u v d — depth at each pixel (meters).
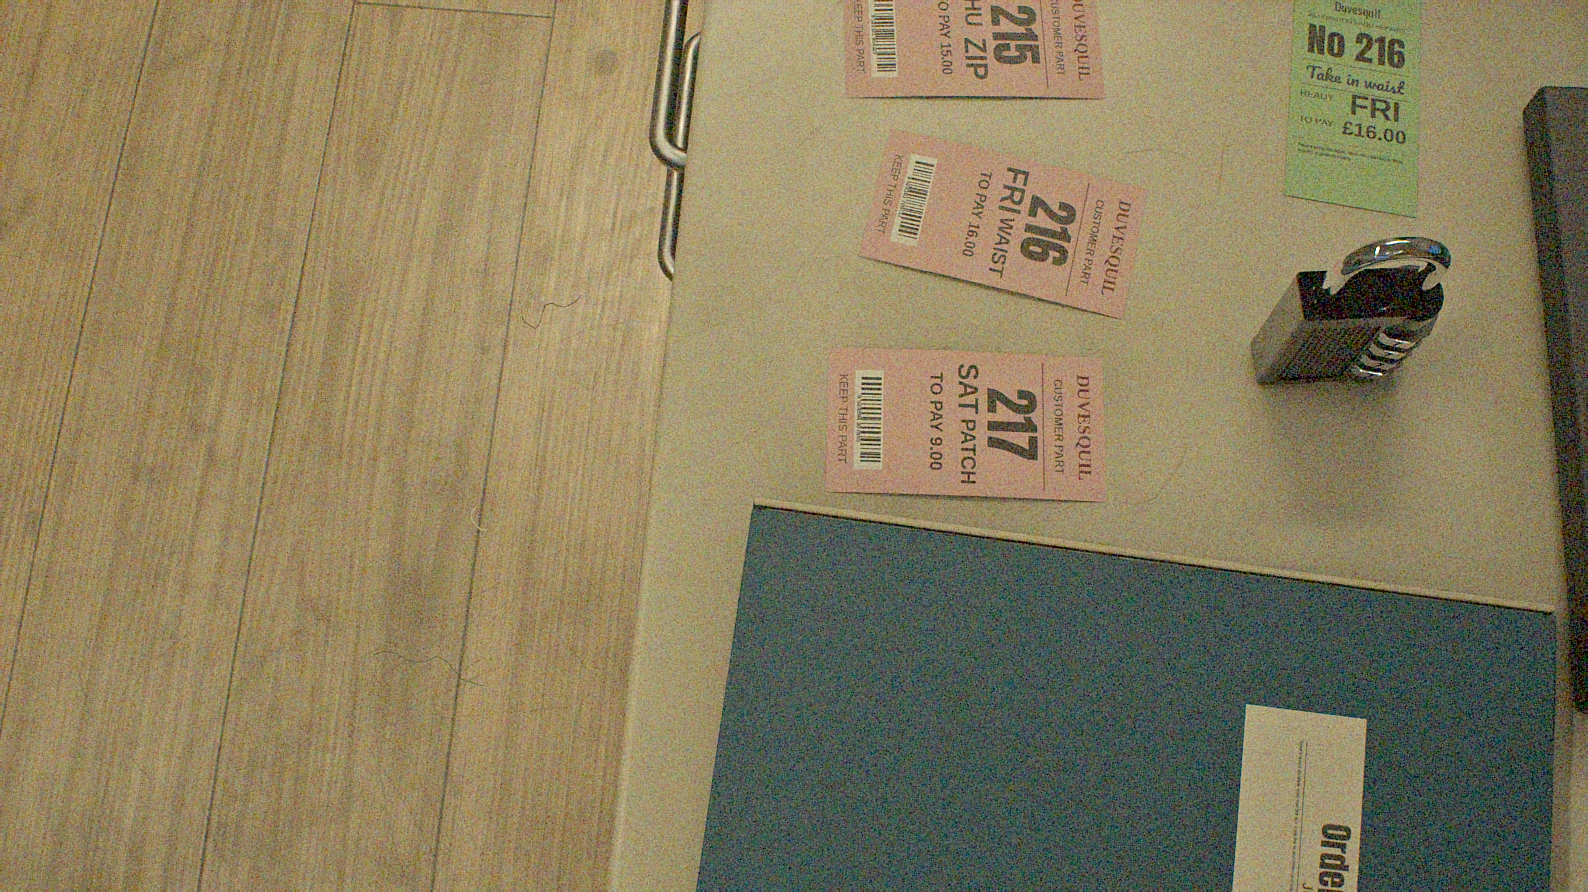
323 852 1.481
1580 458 0.638
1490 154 0.703
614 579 1.562
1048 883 0.589
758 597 0.616
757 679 0.607
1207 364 0.670
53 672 1.518
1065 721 0.606
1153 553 0.627
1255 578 0.624
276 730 1.511
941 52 0.705
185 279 1.635
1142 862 0.592
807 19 0.710
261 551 1.559
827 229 0.682
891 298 0.674
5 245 1.640
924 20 0.710
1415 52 0.715
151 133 1.680
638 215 1.670
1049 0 0.715
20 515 1.560
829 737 0.602
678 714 0.623
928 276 0.677
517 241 1.658
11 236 1.643
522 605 1.552
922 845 0.592
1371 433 0.664
